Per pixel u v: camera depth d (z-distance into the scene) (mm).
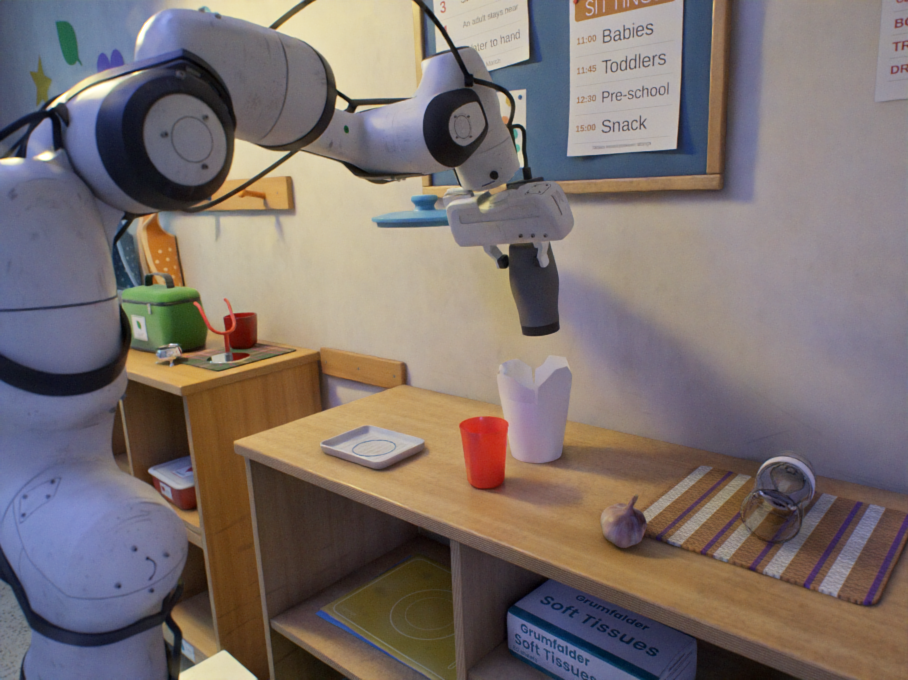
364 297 1612
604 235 1173
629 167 1107
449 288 1431
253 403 1625
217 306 2057
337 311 1688
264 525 1292
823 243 956
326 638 1262
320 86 686
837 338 968
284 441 1236
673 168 1061
